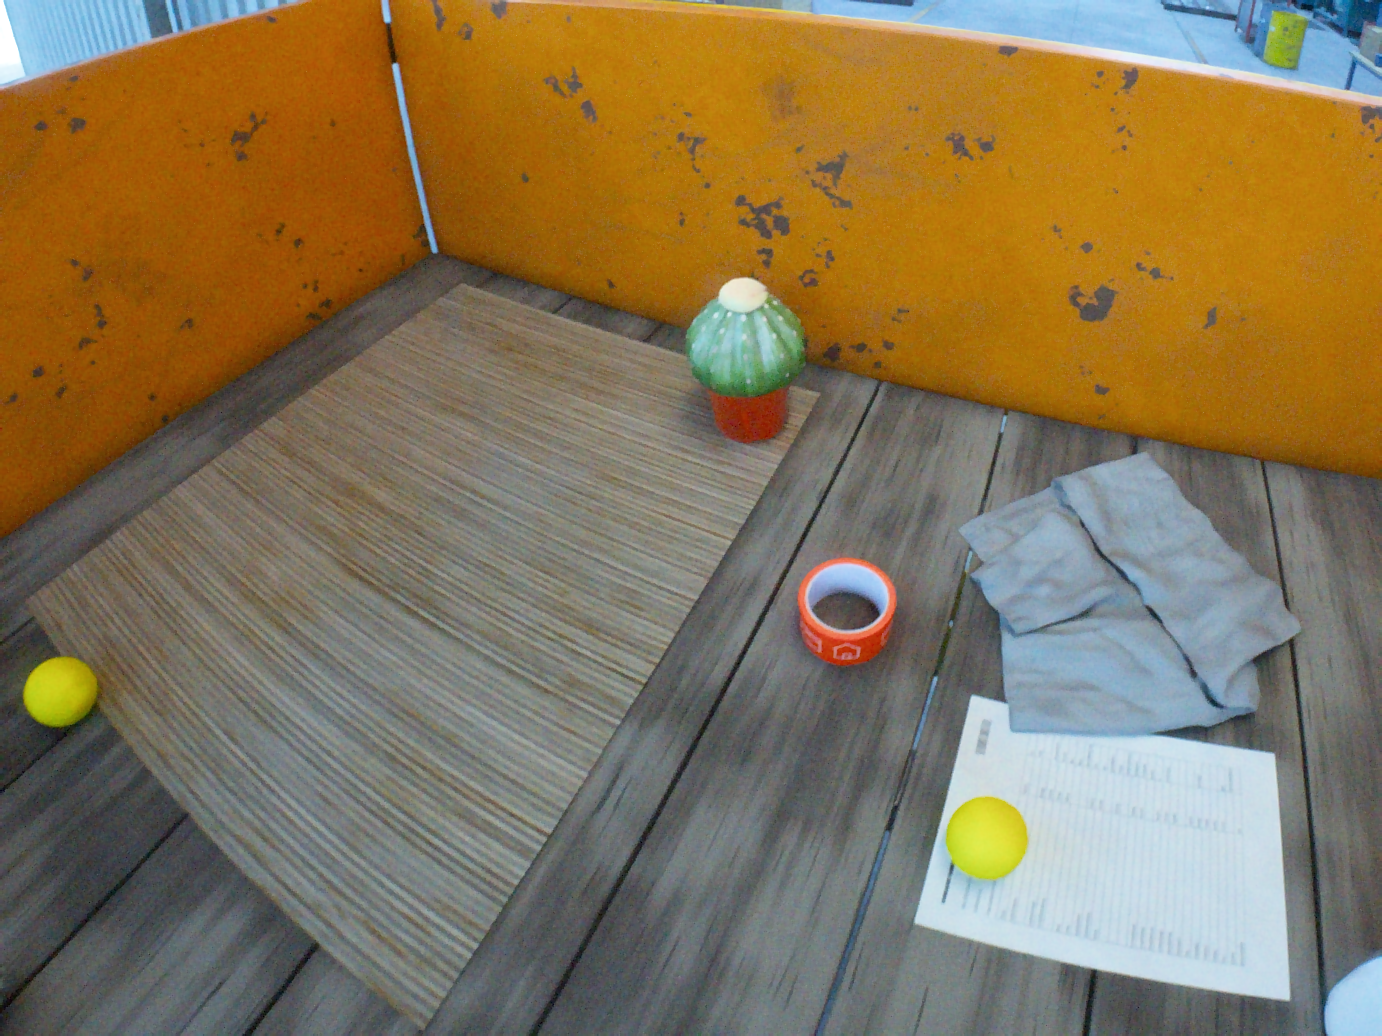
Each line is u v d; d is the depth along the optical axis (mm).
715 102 919
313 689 506
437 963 333
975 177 840
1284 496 788
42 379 606
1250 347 802
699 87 918
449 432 846
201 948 296
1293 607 641
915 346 969
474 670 560
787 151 912
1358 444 798
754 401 834
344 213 1058
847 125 869
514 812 448
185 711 451
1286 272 751
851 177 896
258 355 922
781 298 1014
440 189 1192
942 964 370
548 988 334
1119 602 659
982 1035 324
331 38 976
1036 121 787
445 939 349
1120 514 775
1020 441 897
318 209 1007
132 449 720
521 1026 308
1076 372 900
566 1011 323
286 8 889
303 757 447
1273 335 786
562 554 698
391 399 888
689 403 940
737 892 415
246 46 838
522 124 1055
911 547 742
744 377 796
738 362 798
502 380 951
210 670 493
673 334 1085
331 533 672
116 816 354
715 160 956
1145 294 824
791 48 852
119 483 666
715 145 946
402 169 1167
